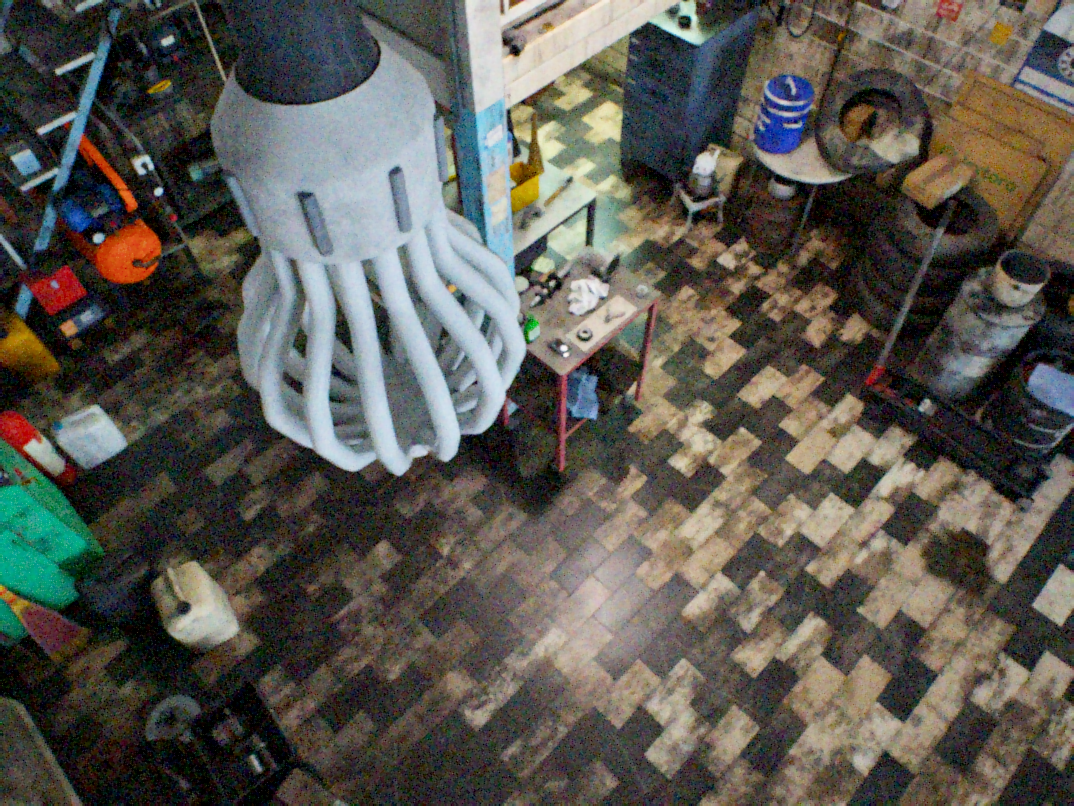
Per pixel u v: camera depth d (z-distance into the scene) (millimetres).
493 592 3793
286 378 4535
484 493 4090
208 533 4005
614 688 3529
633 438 4250
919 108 4174
